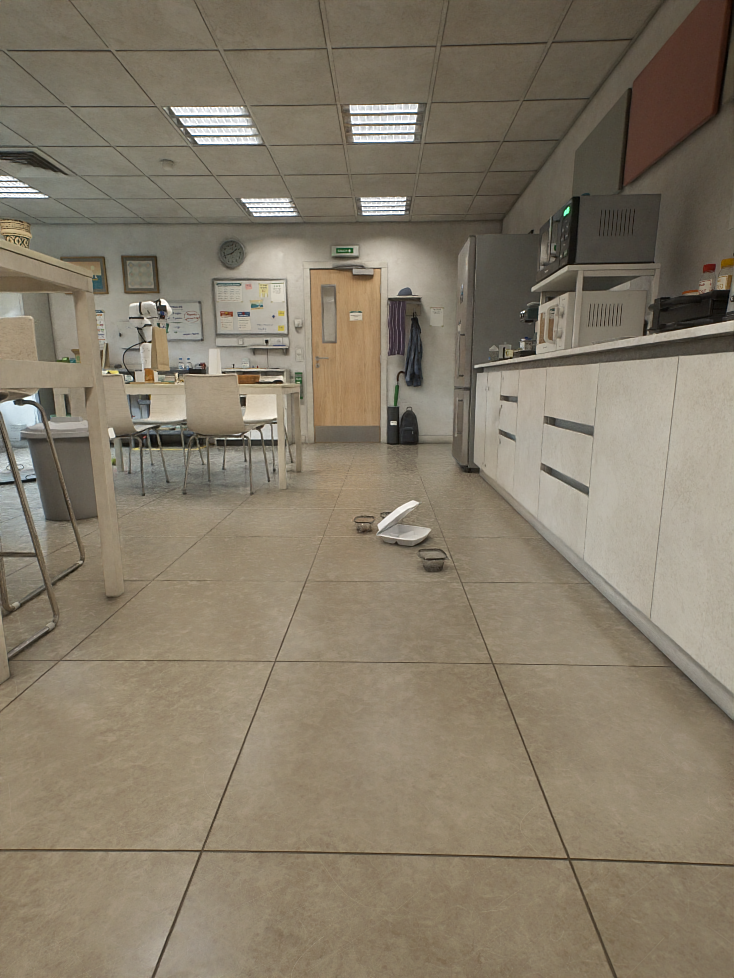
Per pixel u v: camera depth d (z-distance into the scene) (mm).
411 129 3944
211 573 2151
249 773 1059
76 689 1351
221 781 1039
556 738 1158
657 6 2668
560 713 1244
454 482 4047
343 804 981
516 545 2500
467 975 706
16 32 2859
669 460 1398
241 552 2412
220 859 872
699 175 2316
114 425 3526
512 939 750
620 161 2999
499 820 945
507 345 4033
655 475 1469
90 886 831
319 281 6273
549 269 2561
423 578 2087
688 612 1313
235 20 2740
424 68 3151
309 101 3508
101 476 1837
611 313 2361
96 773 1064
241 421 3567
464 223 6107
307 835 916
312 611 1792
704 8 2248
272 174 4745
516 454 2983
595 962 722
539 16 2724
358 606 1830
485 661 1471
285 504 3346
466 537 2629
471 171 4675
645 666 1450
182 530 2773
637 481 1571
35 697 1320
